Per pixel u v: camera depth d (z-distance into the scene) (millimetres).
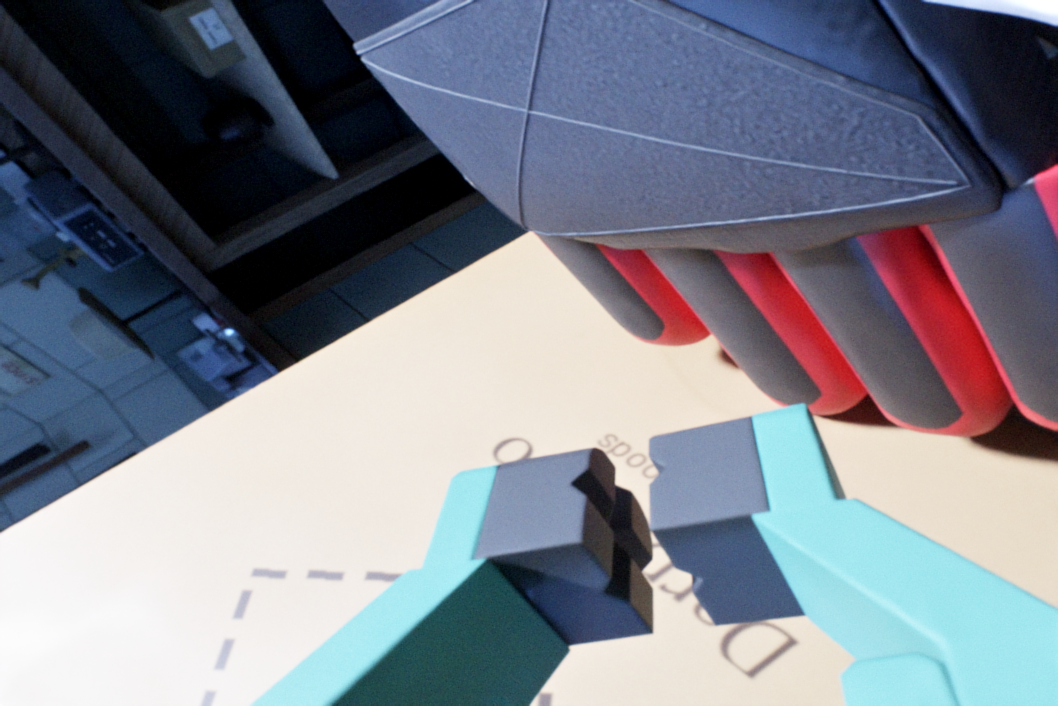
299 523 241
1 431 2555
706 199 150
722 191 146
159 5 1603
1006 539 193
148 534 250
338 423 266
